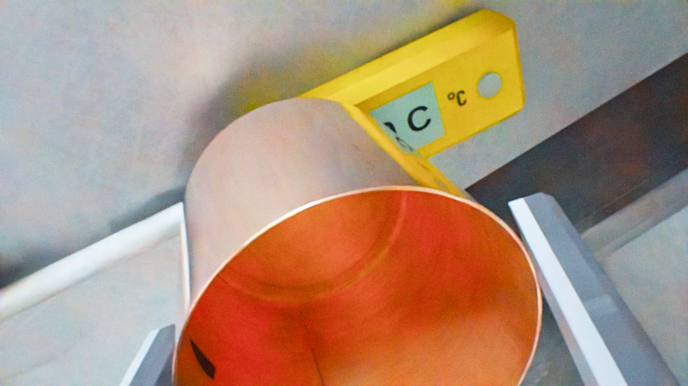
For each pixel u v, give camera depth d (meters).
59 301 0.214
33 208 0.193
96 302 0.220
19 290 0.191
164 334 0.134
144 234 0.195
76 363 0.230
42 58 0.171
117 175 0.197
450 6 0.208
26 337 0.217
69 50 0.173
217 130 0.201
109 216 0.204
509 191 0.388
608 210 0.336
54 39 0.170
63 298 0.214
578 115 0.255
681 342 0.553
